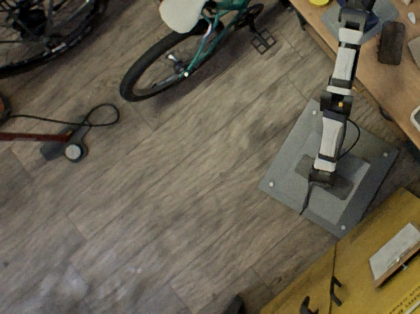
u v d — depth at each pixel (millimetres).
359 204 2203
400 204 1772
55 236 2202
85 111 2266
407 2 1740
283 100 2269
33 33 1870
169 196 2221
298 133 2239
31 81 2282
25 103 2270
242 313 2162
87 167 2236
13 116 1758
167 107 2267
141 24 2312
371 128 2254
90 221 2209
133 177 2231
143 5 2322
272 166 2223
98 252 2193
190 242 2197
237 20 2027
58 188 2226
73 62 2292
